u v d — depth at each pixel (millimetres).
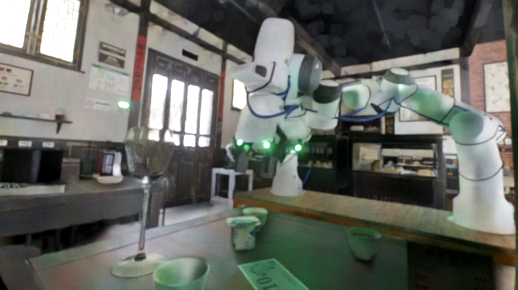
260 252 431
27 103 2238
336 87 743
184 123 3697
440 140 1340
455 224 774
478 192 734
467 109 794
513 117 526
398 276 364
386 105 981
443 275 221
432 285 222
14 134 2161
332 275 359
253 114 456
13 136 2155
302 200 1073
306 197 1152
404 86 924
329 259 414
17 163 985
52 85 2394
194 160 3843
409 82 916
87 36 2651
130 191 1008
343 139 1855
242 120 496
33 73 2266
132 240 454
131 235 480
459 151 784
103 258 378
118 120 2907
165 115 3428
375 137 1550
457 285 215
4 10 2102
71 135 2517
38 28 2314
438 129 4317
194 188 3823
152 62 3284
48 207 801
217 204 3863
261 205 1065
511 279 1746
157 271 269
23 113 2214
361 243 406
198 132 3929
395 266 397
